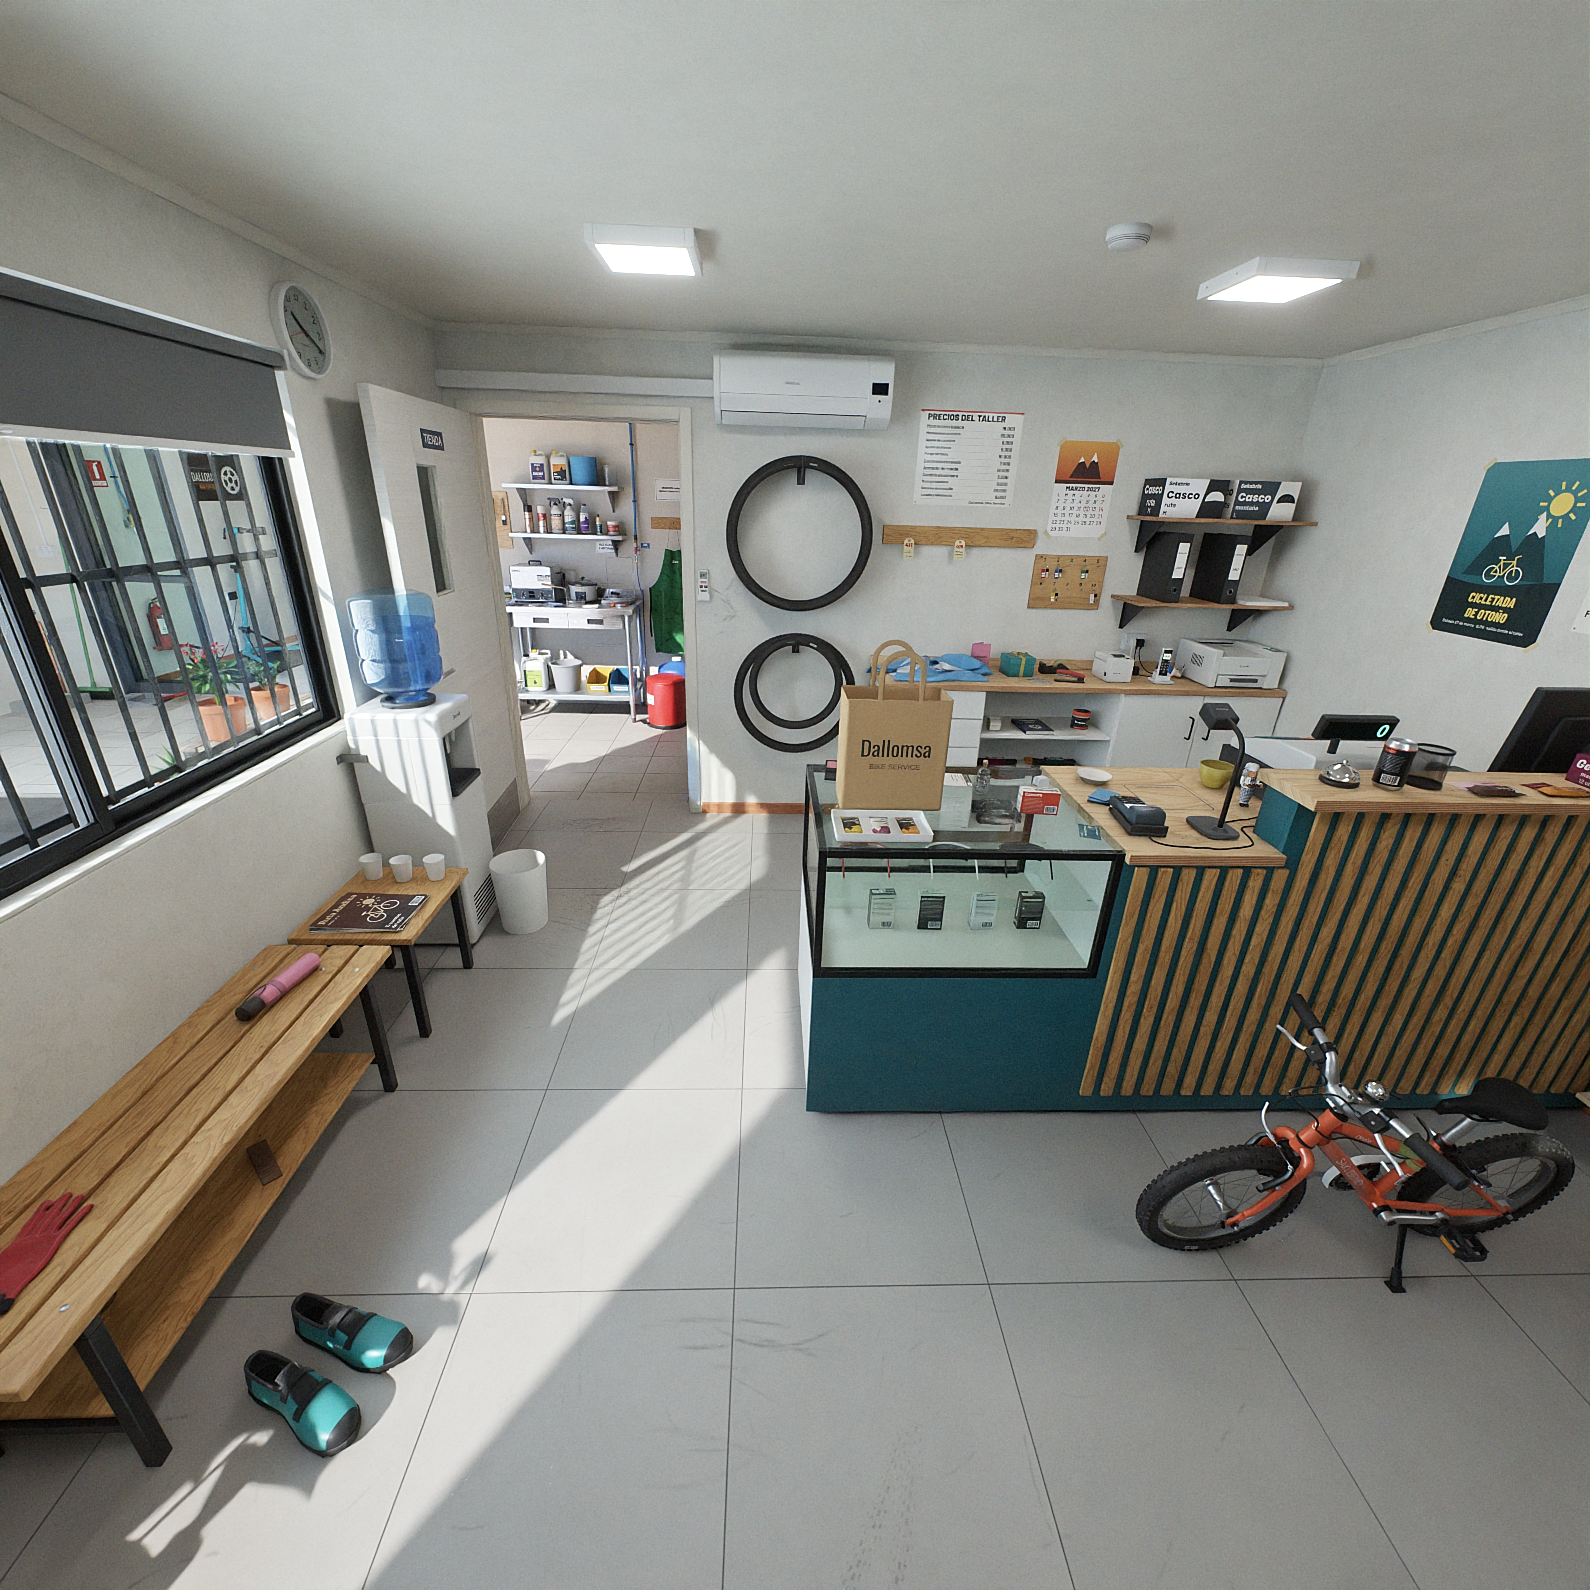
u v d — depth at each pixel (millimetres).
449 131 1451
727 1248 1760
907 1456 1388
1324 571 3336
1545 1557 1281
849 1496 1330
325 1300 1547
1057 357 3308
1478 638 2612
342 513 2520
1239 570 3432
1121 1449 1409
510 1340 1556
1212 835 1880
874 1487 1343
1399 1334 1622
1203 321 2733
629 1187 1905
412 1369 1499
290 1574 1213
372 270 2426
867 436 3409
